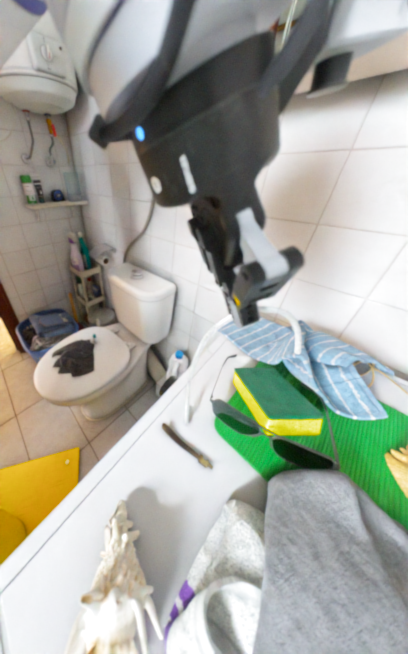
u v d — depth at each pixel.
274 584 0.142
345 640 0.125
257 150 0.087
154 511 0.215
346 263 0.468
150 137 0.092
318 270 0.512
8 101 0.851
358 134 0.390
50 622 0.162
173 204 0.109
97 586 0.155
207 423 0.291
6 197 1.073
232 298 0.144
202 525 0.206
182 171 0.094
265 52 0.074
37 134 1.060
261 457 0.252
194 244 0.772
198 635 0.128
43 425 1.055
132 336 1.100
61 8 0.071
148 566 0.185
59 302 1.540
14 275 1.250
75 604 0.169
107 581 0.156
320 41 0.085
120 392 1.080
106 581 0.156
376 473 0.238
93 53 0.076
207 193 0.096
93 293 1.631
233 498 0.224
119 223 1.097
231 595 0.145
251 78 0.075
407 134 0.349
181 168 0.093
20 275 1.272
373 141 0.379
